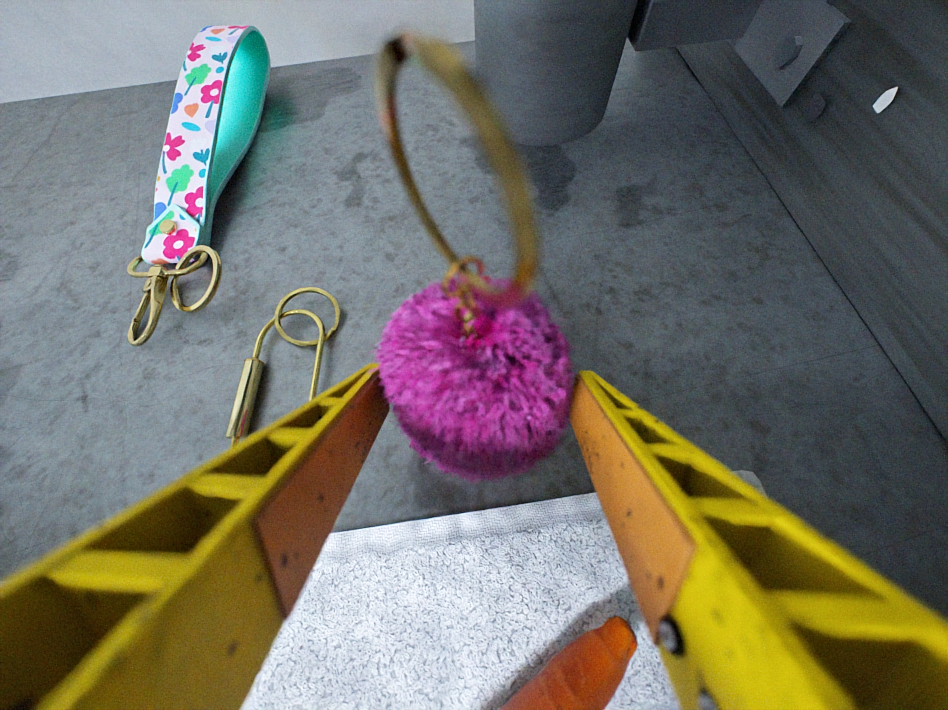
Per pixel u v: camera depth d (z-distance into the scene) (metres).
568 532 0.108
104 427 0.136
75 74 0.289
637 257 0.155
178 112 0.181
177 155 0.175
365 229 0.172
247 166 0.198
